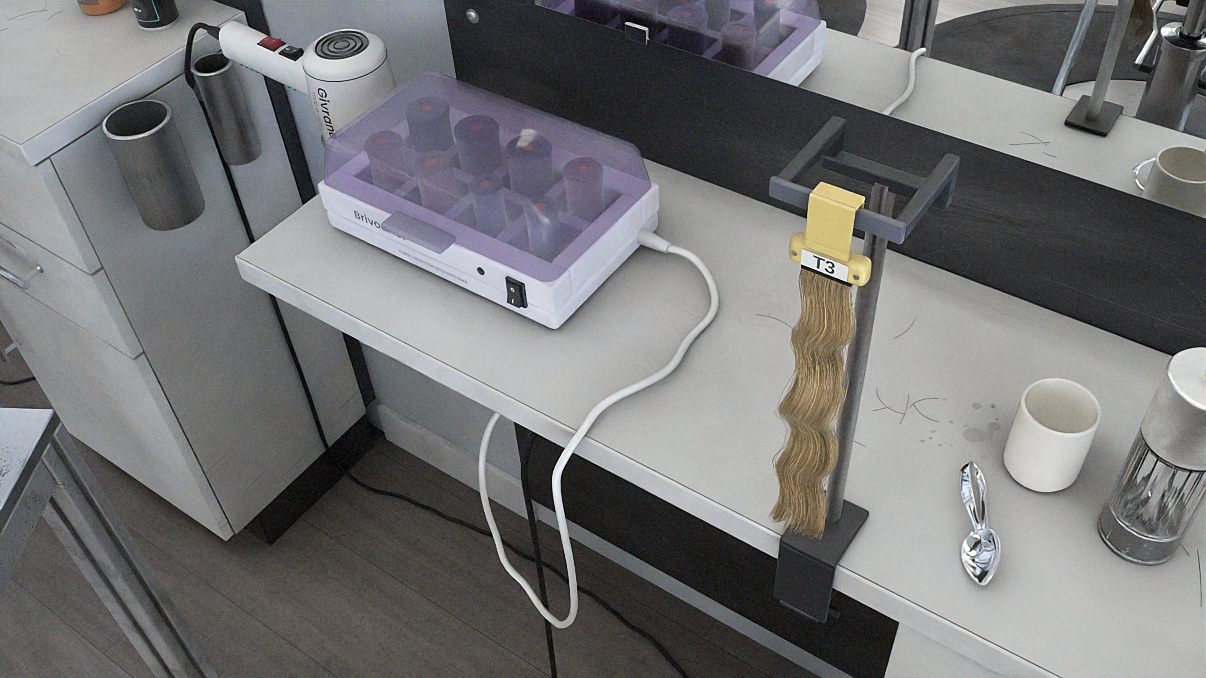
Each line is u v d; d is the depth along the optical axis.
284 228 1.085
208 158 1.437
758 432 0.877
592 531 1.725
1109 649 0.732
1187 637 0.734
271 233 1.081
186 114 1.381
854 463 0.851
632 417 0.894
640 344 0.951
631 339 0.955
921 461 0.849
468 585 1.792
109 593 1.090
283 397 1.743
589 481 1.630
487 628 1.736
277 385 1.720
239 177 1.493
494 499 1.901
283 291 1.042
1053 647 0.735
